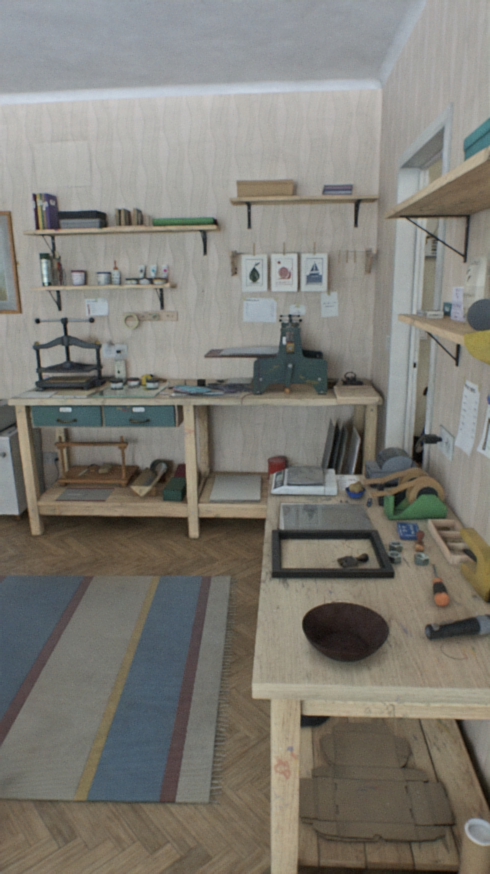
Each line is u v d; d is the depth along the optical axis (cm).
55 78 310.6
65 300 369.3
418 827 136.2
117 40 262.4
